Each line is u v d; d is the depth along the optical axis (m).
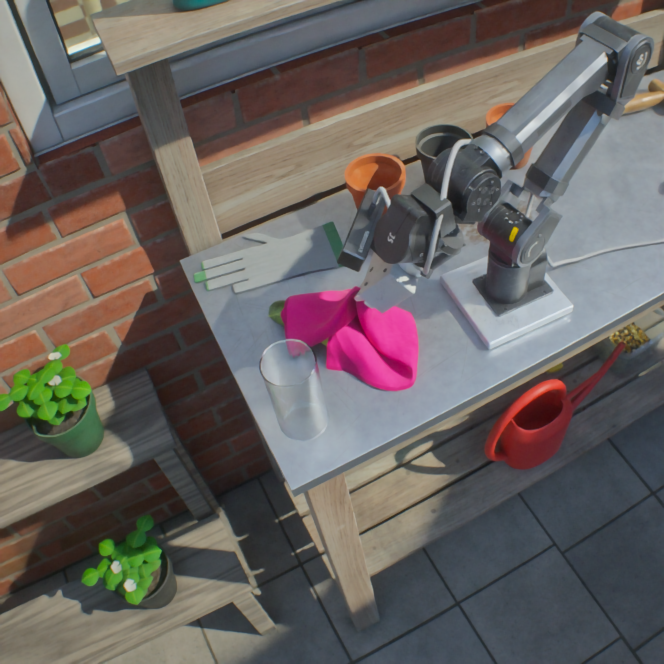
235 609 1.630
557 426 1.527
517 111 0.826
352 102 1.193
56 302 1.150
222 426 1.634
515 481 1.611
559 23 1.304
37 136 0.976
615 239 1.154
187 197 1.092
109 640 1.286
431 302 1.085
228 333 1.063
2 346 1.148
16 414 1.266
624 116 1.371
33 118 0.954
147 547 1.234
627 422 1.693
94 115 1.004
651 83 1.403
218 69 1.063
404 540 1.533
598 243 1.149
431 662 1.534
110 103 1.006
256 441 1.748
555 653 1.530
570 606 1.600
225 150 1.129
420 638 1.572
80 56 0.969
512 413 1.452
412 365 0.987
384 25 1.162
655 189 1.229
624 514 1.742
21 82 0.909
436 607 1.618
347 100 1.185
